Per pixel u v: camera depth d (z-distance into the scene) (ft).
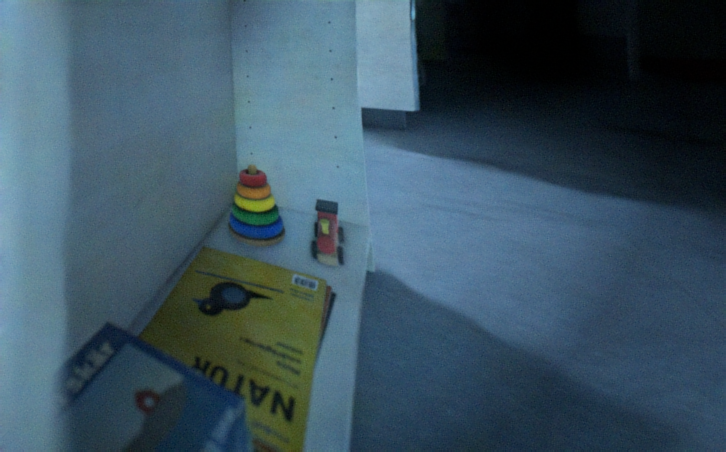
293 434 1.492
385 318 2.475
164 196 2.318
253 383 1.662
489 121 7.016
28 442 0.370
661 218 3.854
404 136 6.092
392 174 4.605
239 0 3.279
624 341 2.458
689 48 13.090
